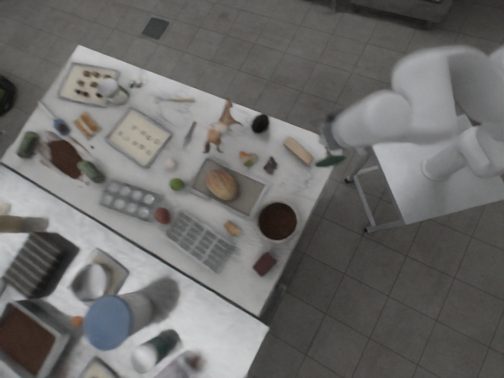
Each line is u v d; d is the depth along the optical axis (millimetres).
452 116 362
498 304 1523
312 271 1744
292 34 2184
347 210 1791
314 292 1714
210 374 885
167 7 2503
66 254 1066
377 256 1694
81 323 1000
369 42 2042
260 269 883
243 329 898
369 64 2001
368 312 1633
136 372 930
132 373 932
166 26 2457
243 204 995
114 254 1047
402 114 356
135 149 1134
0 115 2580
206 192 1033
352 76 2004
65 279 1061
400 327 1585
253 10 2312
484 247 1599
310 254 1771
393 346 1569
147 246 1029
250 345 883
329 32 2126
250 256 949
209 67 2261
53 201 1156
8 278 1045
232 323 909
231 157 1049
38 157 1226
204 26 2371
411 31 2000
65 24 2703
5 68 2718
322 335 1650
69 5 2757
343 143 466
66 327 1014
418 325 1570
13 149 1265
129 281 1010
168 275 988
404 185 1080
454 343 1519
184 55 2338
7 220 1094
